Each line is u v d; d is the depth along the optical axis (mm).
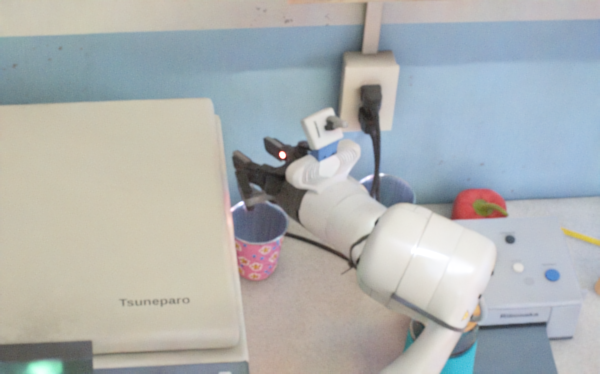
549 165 2242
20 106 1934
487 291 2034
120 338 1680
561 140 2208
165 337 1686
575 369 2056
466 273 1305
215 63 2034
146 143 1897
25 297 1710
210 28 1991
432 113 2142
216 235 1793
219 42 2009
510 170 2240
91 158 1874
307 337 2074
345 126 1675
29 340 1669
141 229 1794
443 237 1316
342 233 1711
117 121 1923
